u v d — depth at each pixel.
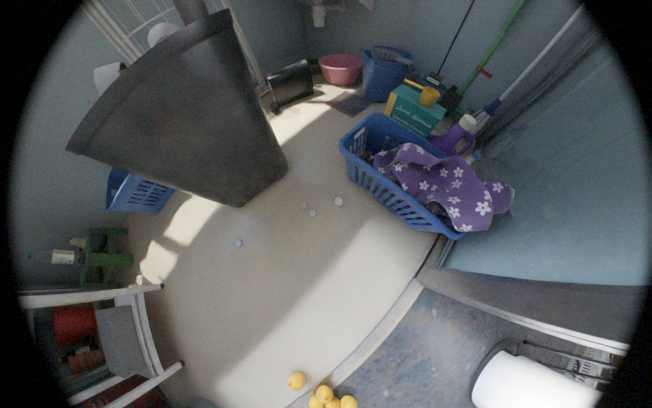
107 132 0.070
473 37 0.265
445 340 0.356
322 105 0.681
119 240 0.461
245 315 0.399
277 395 0.302
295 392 0.311
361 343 0.371
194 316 0.383
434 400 0.269
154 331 0.333
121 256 0.370
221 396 0.275
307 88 0.658
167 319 0.363
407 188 0.333
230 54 0.136
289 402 0.294
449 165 0.269
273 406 0.282
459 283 0.255
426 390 0.292
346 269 0.449
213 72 0.139
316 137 0.609
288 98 0.666
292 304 0.416
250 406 0.273
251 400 0.285
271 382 0.321
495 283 0.172
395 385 0.313
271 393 0.304
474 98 0.478
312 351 0.367
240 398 0.283
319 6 0.377
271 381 0.322
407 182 0.327
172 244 0.468
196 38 0.083
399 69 0.470
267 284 0.434
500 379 0.188
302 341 0.378
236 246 0.471
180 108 0.143
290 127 0.633
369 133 0.466
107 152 0.083
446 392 0.275
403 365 0.339
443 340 0.357
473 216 0.200
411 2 0.284
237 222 0.498
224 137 0.249
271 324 0.393
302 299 0.421
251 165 0.375
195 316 0.383
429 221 0.343
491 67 0.309
